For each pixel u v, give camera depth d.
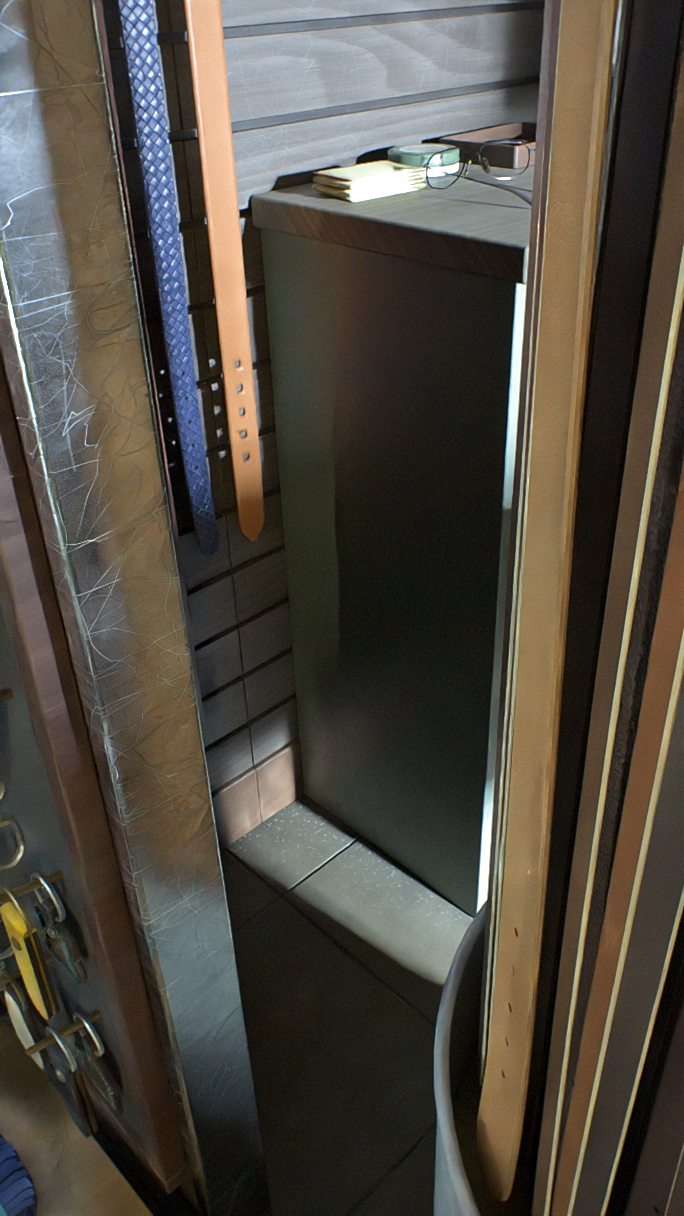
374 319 0.911
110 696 0.367
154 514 0.349
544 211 0.291
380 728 1.185
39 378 0.298
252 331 1.019
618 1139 0.356
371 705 1.179
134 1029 0.491
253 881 1.267
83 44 0.270
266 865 1.289
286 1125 1.000
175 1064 0.495
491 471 0.882
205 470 1.008
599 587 0.320
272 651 1.236
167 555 0.361
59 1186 0.608
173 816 0.418
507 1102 0.458
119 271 0.303
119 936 0.456
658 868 0.285
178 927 0.450
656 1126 0.364
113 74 0.815
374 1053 1.062
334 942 1.187
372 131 1.030
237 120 0.912
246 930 1.204
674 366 0.250
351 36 0.966
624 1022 0.327
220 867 0.456
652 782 0.271
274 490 1.141
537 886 0.363
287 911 1.226
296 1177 0.957
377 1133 0.990
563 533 0.281
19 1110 0.649
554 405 0.277
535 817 0.353
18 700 0.408
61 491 0.319
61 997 0.592
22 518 0.336
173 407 0.986
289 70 0.931
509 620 0.381
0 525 0.332
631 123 0.265
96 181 0.287
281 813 1.367
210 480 1.057
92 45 0.271
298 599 1.200
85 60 0.272
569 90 0.241
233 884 1.264
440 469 0.929
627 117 0.268
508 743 0.400
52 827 0.450
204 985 0.483
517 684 0.357
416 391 0.910
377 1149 0.977
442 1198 0.535
